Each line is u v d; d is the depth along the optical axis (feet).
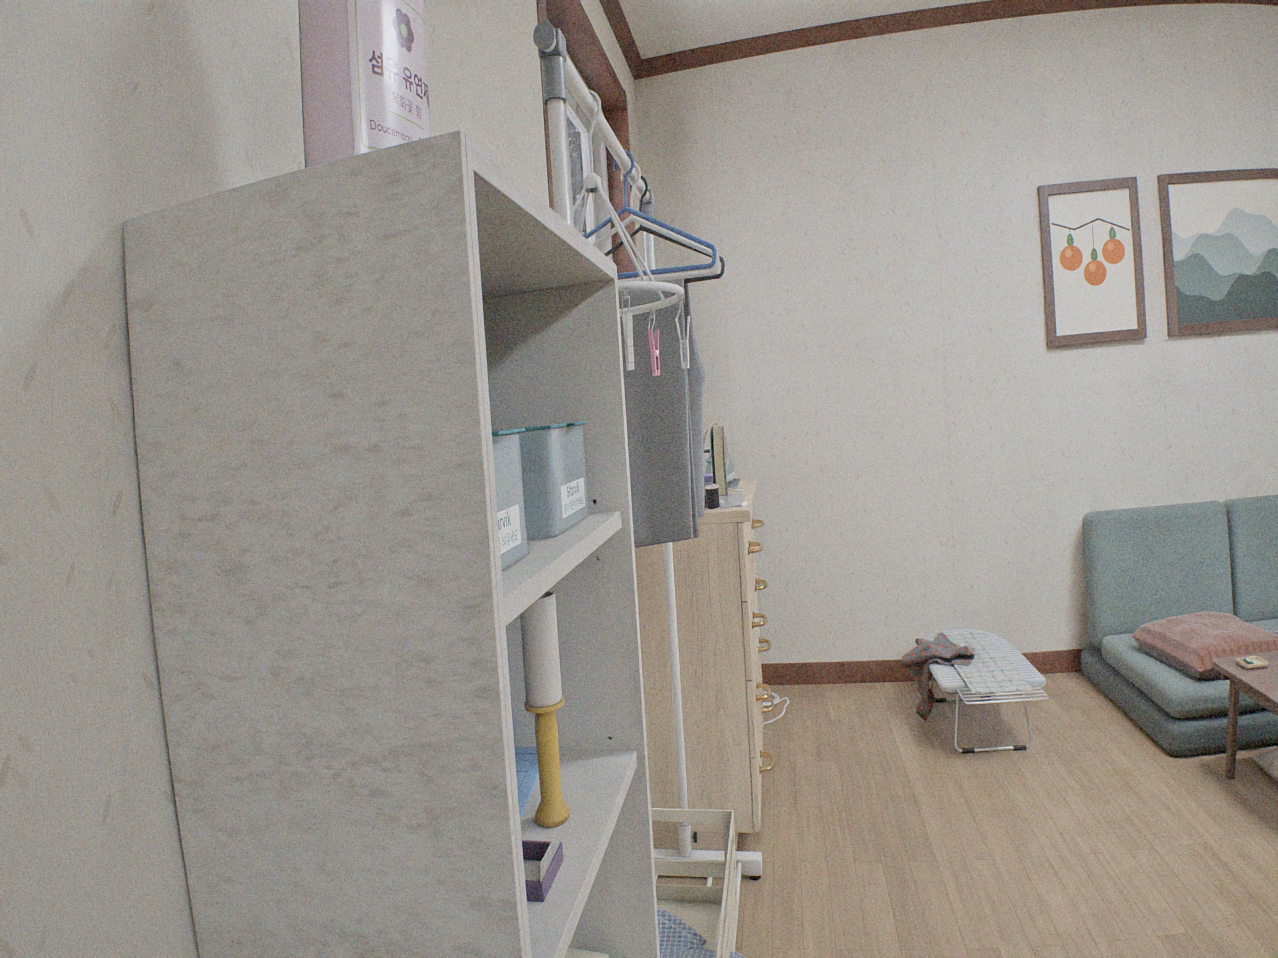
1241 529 8.275
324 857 1.752
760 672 8.483
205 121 2.148
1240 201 8.463
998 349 9.397
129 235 1.792
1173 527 8.502
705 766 6.474
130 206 1.856
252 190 1.690
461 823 1.653
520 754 3.235
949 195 9.429
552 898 2.229
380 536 1.659
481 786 1.635
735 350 10.216
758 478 10.244
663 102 10.251
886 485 9.842
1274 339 8.492
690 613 6.425
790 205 9.926
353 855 1.731
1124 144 8.841
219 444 1.753
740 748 6.389
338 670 1.707
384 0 1.997
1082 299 9.058
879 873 5.948
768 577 10.291
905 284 9.633
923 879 5.776
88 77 1.712
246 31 2.341
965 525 9.625
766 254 10.041
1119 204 8.867
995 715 8.502
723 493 7.309
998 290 9.353
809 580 10.158
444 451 1.608
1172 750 6.797
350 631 1.693
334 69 1.926
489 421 1.633
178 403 1.778
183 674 1.826
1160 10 8.594
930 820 6.592
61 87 1.630
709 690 6.425
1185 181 8.602
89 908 1.587
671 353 5.534
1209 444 8.792
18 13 1.492
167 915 1.826
